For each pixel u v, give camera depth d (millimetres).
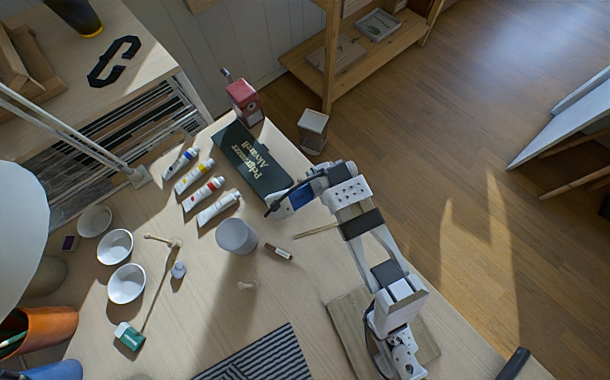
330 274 509
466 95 1595
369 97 1612
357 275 507
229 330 475
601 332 1073
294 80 1688
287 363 451
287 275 511
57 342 457
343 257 522
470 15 1891
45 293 497
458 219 1284
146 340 473
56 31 590
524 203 1306
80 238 554
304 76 1491
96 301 503
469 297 1141
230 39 1276
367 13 1698
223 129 630
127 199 588
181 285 510
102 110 496
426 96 1601
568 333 1076
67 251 544
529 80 1628
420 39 1736
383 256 520
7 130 480
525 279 1164
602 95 1087
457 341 458
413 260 1212
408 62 1721
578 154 1408
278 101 1621
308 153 1462
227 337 471
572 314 1103
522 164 1394
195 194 569
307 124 1220
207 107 1488
